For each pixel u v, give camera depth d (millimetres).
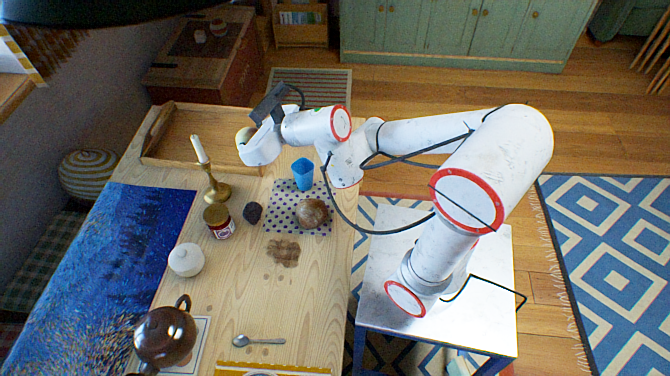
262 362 988
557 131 2524
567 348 1726
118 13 295
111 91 1953
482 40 2749
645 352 1704
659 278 1907
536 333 1767
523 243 2042
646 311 1811
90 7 291
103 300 1093
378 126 902
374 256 1160
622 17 2829
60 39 1459
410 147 825
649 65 2807
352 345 1744
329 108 833
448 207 597
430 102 2713
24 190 1502
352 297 1877
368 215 2157
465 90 2783
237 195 1304
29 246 1543
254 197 1298
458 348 1030
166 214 1263
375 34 2791
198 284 1117
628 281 1901
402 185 2284
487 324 1035
